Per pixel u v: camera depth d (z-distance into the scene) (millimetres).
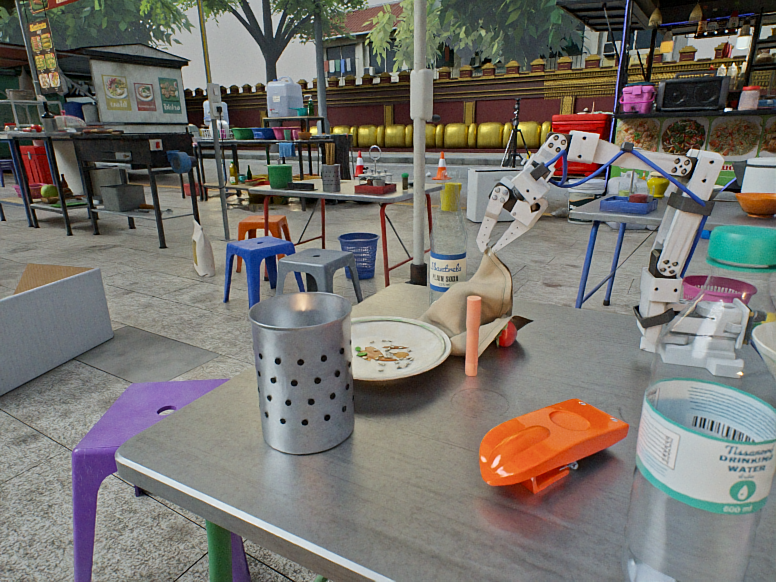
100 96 7885
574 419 447
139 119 8454
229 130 6280
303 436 443
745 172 3138
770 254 232
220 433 484
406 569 331
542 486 402
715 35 4800
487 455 402
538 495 396
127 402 963
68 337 1806
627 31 3987
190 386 1020
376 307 822
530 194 530
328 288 1951
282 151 5001
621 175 4154
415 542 353
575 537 356
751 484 251
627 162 555
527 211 605
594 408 471
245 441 471
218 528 477
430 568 332
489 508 383
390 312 798
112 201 3870
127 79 8188
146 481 437
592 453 423
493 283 649
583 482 410
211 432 486
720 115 3768
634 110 3891
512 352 649
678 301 586
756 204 1541
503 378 582
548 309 802
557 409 460
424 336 664
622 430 440
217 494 403
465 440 467
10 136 4207
